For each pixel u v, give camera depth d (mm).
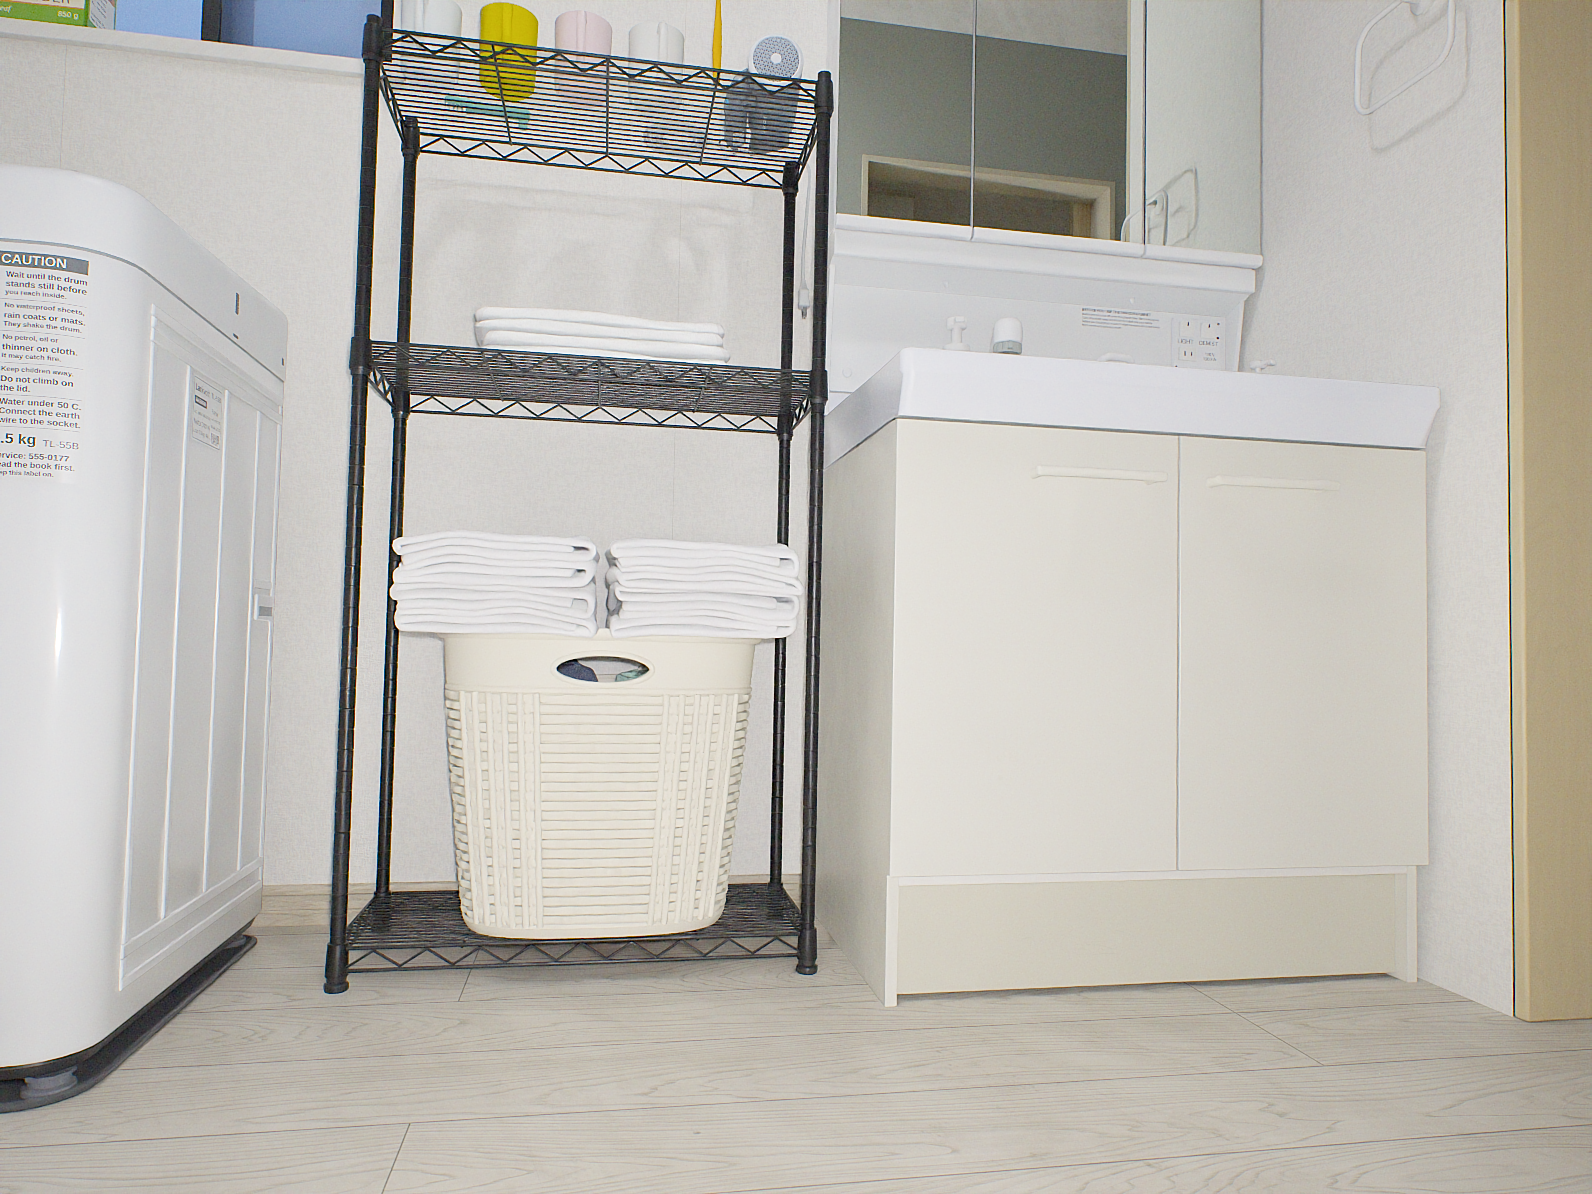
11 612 935
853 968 1385
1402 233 1462
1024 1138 918
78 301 962
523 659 1276
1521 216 1275
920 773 1241
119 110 1538
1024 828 1263
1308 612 1347
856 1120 946
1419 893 1398
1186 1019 1221
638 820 1307
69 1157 851
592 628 1253
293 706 1550
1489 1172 874
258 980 1290
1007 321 1572
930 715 1246
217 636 1235
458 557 1229
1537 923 1239
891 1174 851
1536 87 1287
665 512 1664
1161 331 1816
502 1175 837
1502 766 1275
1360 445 1380
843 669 1504
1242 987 1340
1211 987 1338
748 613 1283
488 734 1279
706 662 1327
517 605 1238
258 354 1354
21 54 1516
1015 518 1277
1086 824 1278
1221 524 1329
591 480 1644
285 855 1539
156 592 1070
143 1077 1005
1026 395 1266
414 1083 1004
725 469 1685
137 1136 888
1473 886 1313
